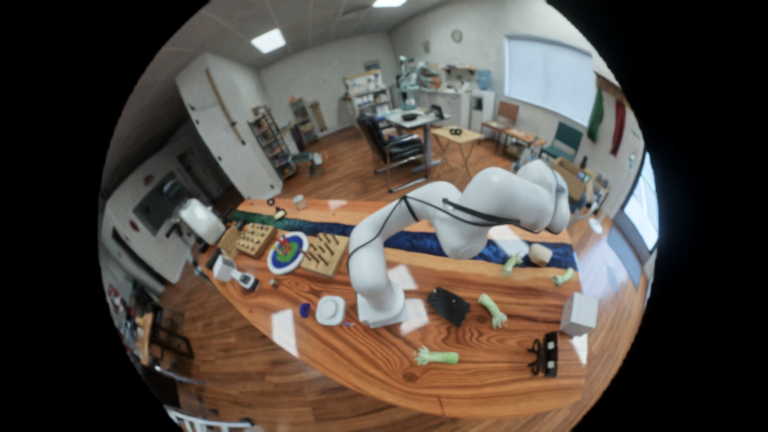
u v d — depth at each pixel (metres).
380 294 0.329
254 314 0.568
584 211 1.185
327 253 0.671
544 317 0.337
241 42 1.242
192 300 1.603
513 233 0.566
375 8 1.668
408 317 0.469
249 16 0.693
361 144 3.658
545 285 0.397
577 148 1.137
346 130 4.981
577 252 0.970
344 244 0.684
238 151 2.152
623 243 0.656
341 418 0.693
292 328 0.511
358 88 3.124
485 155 2.346
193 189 3.132
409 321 0.464
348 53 3.623
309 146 4.744
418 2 1.445
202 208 0.779
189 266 2.219
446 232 0.248
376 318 0.425
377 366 0.392
